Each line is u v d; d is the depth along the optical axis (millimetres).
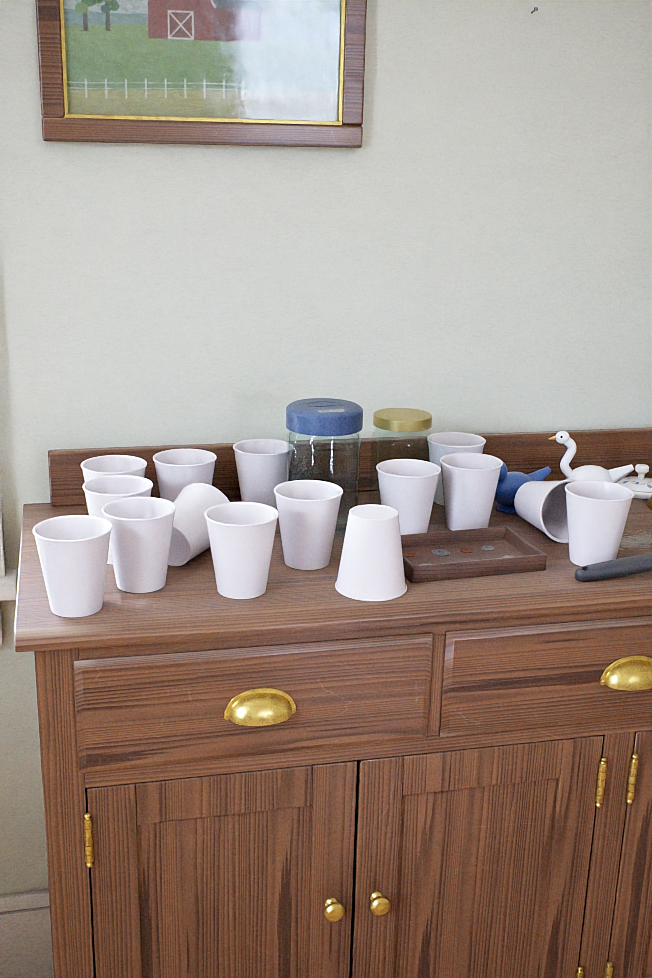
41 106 1538
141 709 1322
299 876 1464
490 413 1850
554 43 1690
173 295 1676
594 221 1790
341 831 1449
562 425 1887
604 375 1876
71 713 1314
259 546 1329
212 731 1352
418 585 1408
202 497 1478
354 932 1504
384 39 1633
